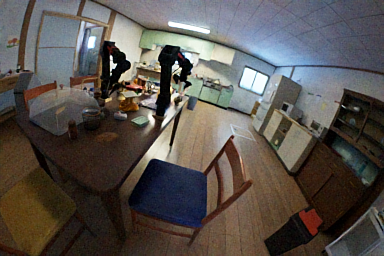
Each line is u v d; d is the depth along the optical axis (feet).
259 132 11.633
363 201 1.883
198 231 1.973
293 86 9.302
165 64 2.190
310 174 5.174
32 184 1.076
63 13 3.771
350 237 1.602
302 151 5.905
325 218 3.099
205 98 16.601
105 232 2.155
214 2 5.493
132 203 1.831
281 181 5.923
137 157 1.558
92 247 1.679
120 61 2.050
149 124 2.396
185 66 2.765
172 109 3.490
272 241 2.530
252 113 18.011
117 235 2.223
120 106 2.533
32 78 2.664
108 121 2.055
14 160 1.875
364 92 2.840
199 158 6.049
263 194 4.810
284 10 3.625
